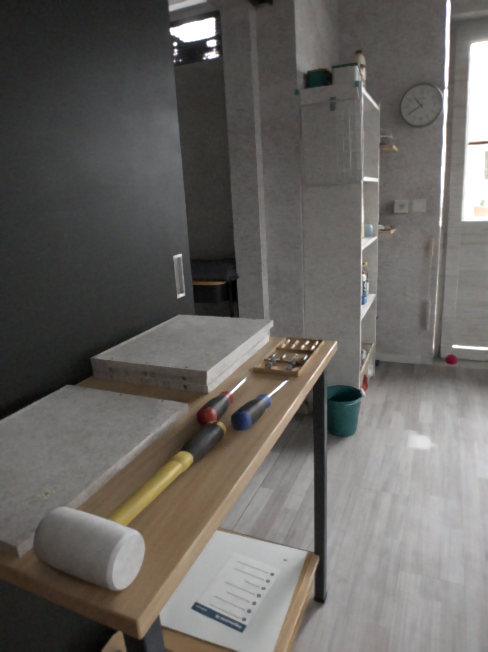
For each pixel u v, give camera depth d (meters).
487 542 1.454
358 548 1.476
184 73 2.315
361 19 2.585
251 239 2.190
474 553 1.413
